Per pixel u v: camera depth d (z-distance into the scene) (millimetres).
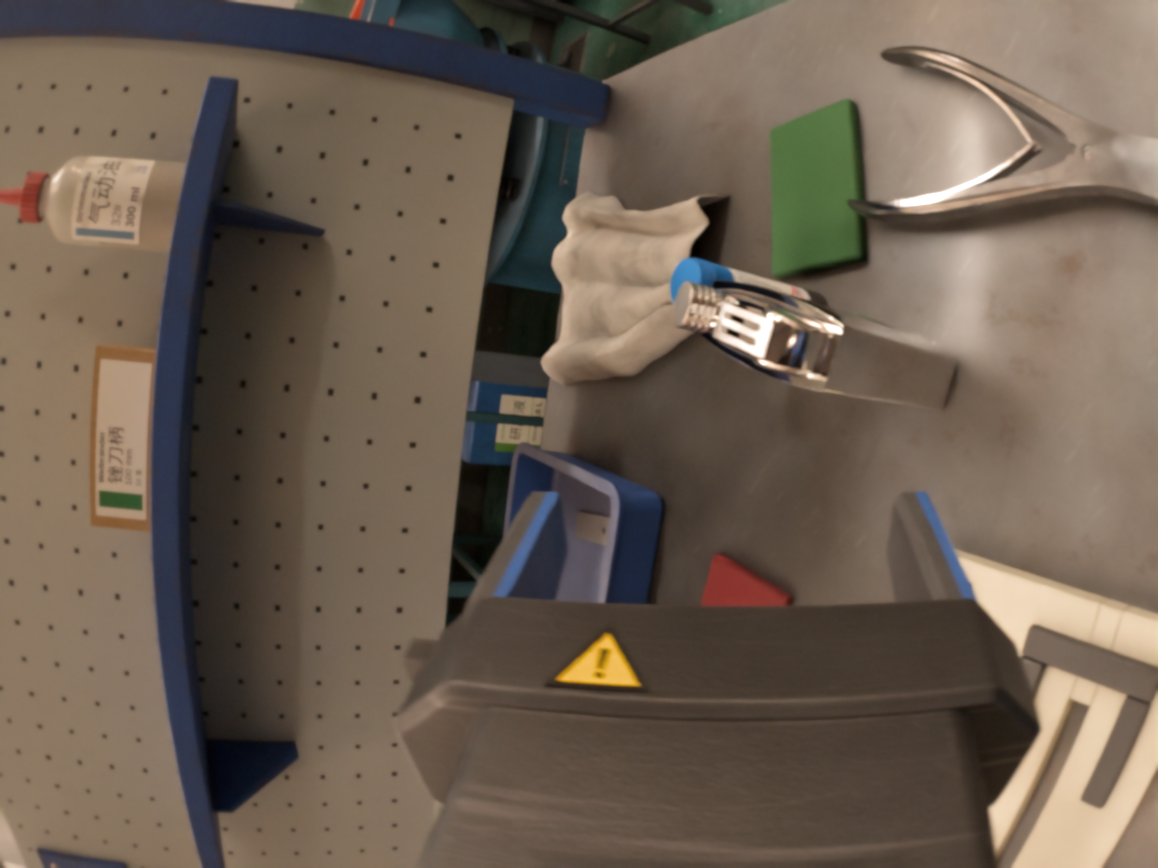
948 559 135
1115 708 186
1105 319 225
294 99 487
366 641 583
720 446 447
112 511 372
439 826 83
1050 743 210
